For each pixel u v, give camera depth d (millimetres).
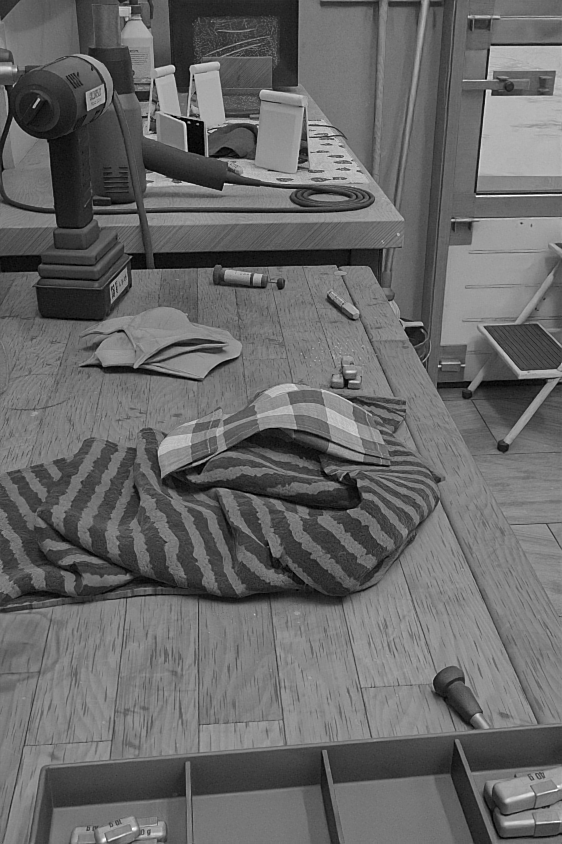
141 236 1227
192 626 575
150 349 904
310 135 1794
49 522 603
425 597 602
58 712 510
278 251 1280
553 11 2434
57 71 922
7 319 1047
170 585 603
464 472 746
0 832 441
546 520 2250
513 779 441
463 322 2812
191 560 595
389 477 656
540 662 548
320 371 922
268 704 516
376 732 498
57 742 491
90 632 570
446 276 2741
